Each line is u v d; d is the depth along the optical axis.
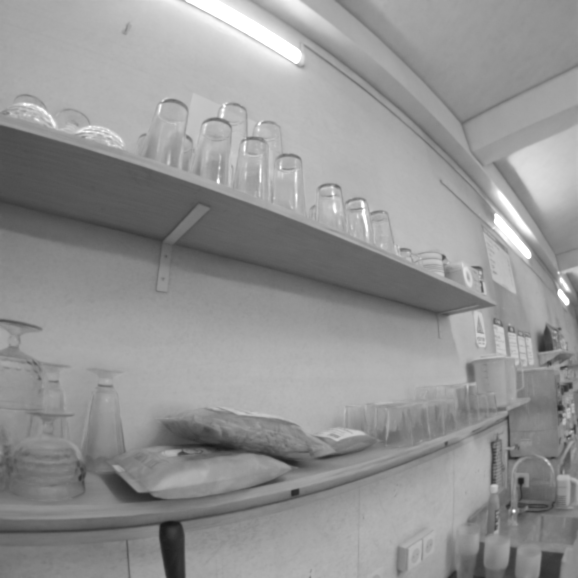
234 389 0.683
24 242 0.479
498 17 1.249
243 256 0.740
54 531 0.392
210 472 0.363
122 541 0.450
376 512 0.843
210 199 0.509
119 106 0.643
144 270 0.617
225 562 0.550
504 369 1.804
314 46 1.252
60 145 0.355
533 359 2.394
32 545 0.358
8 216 0.465
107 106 0.624
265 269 0.808
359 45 1.281
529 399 1.477
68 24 0.580
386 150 1.389
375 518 0.835
